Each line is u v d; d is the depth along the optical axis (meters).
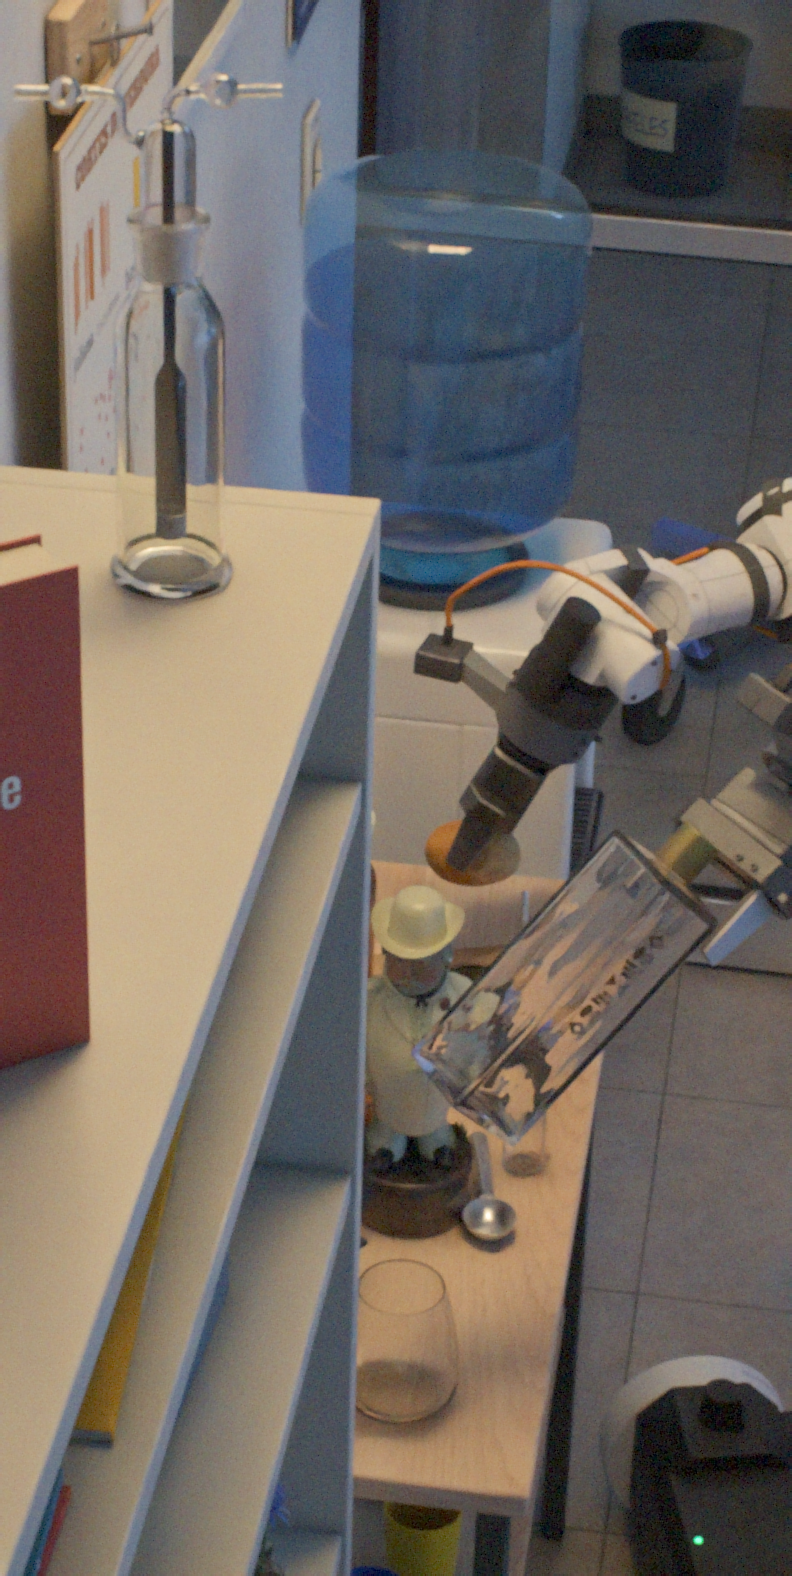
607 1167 4.058
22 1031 1.444
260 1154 2.179
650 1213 3.983
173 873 1.588
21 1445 1.244
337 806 1.992
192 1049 1.473
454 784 3.213
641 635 2.779
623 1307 3.832
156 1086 1.441
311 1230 2.123
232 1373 2.004
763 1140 4.112
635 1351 3.766
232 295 3.104
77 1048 1.463
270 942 1.864
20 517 1.910
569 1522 3.527
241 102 3.049
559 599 2.808
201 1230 1.643
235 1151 1.698
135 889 1.575
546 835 3.226
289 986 1.827
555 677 2.789
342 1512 2.333
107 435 2.421
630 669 2.771
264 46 3.140
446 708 3.170
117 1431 1.517
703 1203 4.002
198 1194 1.667
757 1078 4.224
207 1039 1.782
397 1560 2.956
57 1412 1.260
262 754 1.686
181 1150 1.698
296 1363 2.013
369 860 2.066
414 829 3.246
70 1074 1.447
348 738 2.005
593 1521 3.530
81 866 1.419
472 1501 2.419
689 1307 3.835
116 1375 1.539
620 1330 3.797
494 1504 2.417
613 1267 3.894
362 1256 2.638
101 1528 1.463
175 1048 1.465
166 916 1.556
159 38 2.464
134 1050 1.463
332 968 2.094
